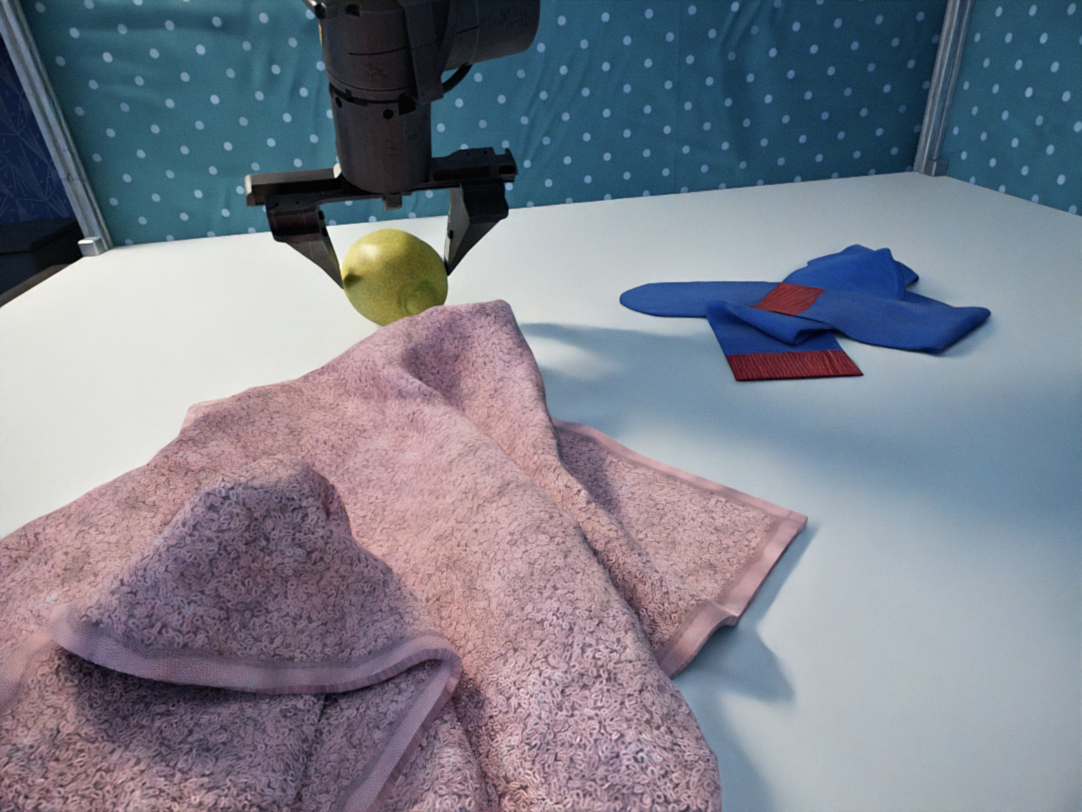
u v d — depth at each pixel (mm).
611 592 222
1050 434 334
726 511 294
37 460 381
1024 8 678
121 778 178
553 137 788
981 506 291
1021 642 229
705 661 232
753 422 363
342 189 419
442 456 309
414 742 190
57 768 178
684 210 761
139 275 688
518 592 223
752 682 223
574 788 174
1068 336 425
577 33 737
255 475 211
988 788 188
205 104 736
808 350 428
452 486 288
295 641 210
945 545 272
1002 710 208
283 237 405
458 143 781
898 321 451
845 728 207
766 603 252
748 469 326
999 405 360
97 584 256
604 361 440
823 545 277
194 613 195
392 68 343
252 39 710
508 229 743
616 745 178
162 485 296
